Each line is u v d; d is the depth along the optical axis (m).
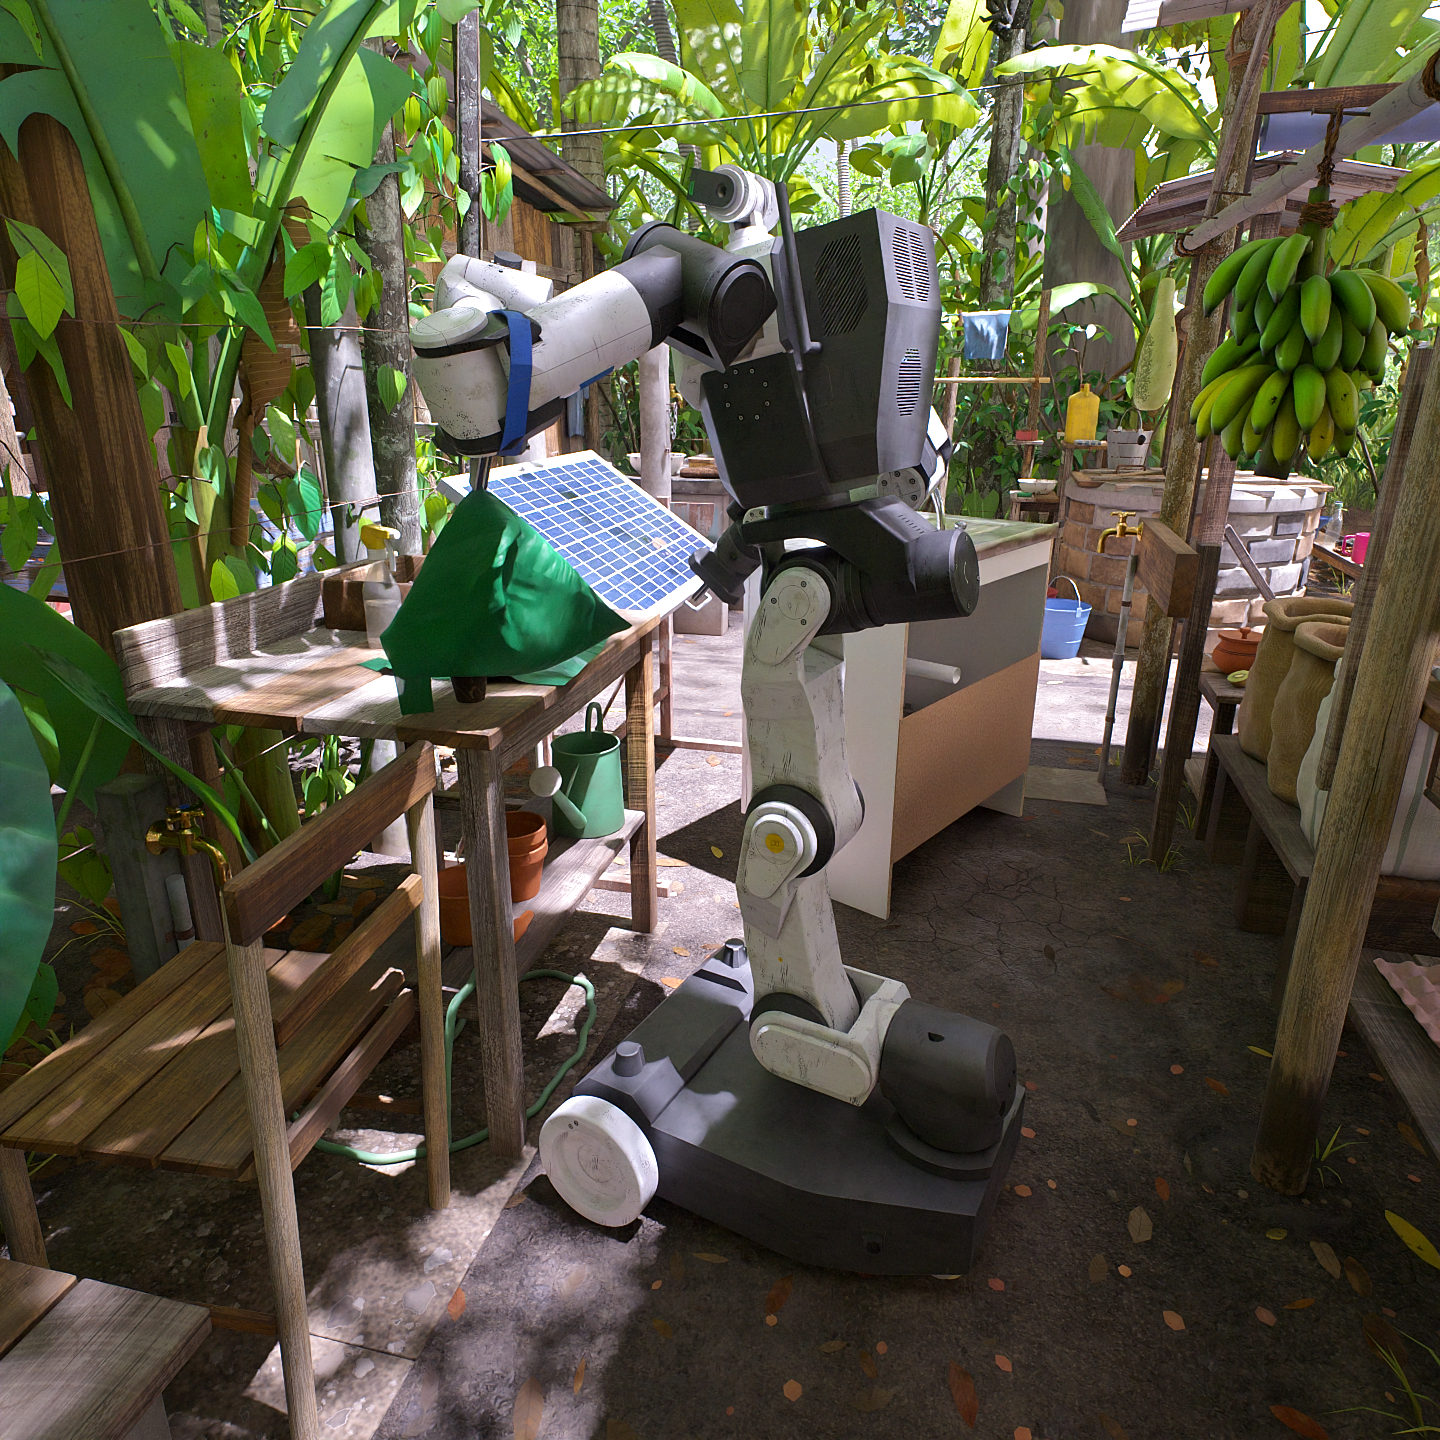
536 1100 1.816
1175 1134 1.754
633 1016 2.060
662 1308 1.424
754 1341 1.377
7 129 1.558
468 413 0.993
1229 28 6.464
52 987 1.659
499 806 1.502
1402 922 1.937
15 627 1.542
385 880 2.607
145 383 1.856
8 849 0.969
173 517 2.404
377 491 2.717
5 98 1.529
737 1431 1.263
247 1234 1.540
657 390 4.568
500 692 1.590
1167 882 2.615
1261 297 1.436
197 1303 1.213
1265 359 1.532
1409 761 1.842
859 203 30.693
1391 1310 1.435
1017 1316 1.415
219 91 1.994
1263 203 1.963
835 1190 1.407
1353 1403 1.309
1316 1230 1.563
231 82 1.995
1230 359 1.550
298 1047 1.290
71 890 2.558
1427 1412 1.301
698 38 6.811
